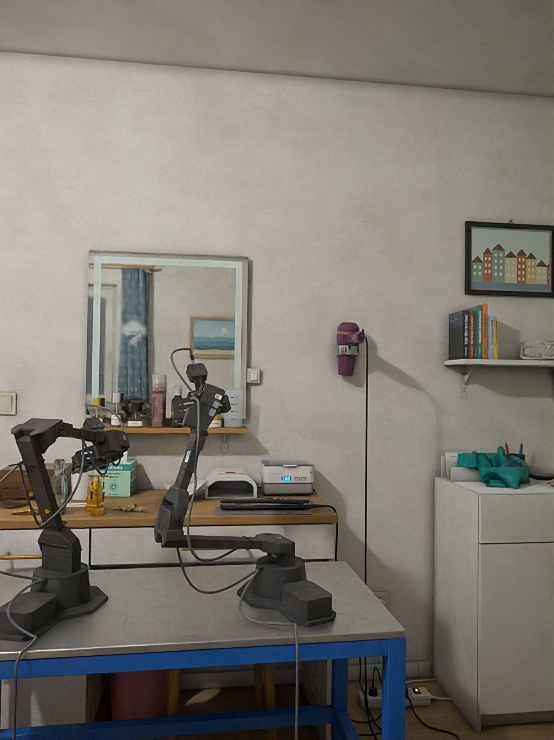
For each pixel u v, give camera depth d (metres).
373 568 2.236
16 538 1.626
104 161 2.137
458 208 2.313
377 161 2.273
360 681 2.104
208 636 1.178
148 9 1.849
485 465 2.126
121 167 2.145
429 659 2.257
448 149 2.313
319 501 1.942
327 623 1.249
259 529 1.715
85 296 2.118
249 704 2.031
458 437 2.292
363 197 2.263
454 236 2.308
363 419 2.244
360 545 2.232
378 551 2.240
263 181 2.213
